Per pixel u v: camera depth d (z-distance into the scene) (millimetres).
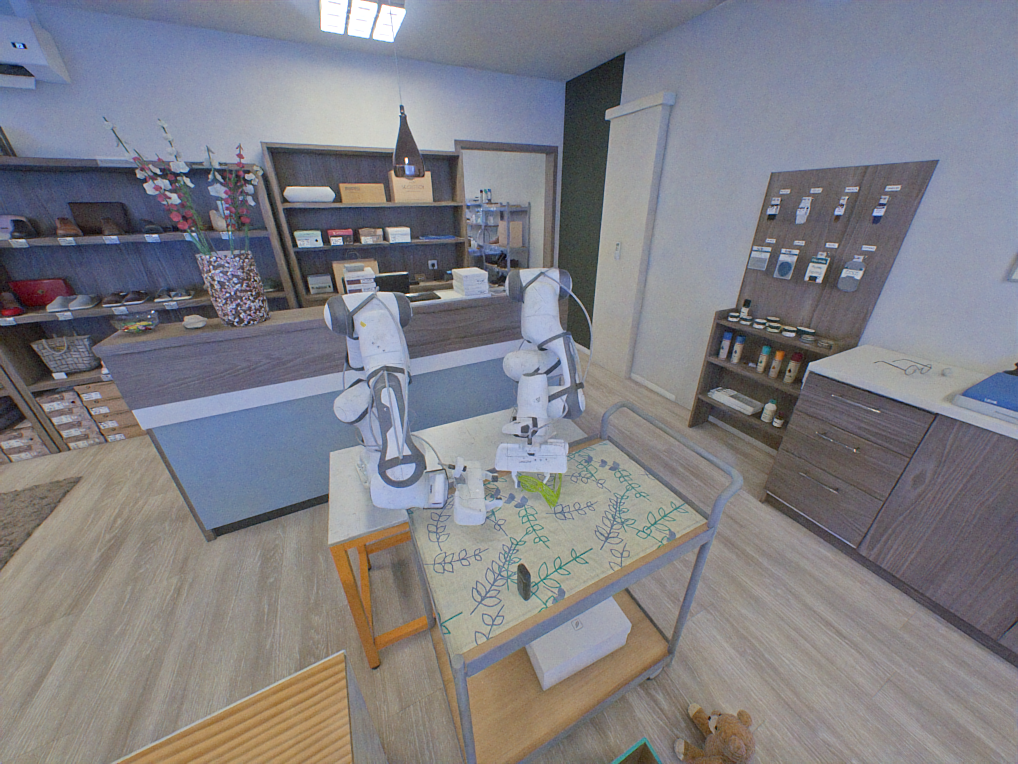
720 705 1242
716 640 1425
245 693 1288
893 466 1494
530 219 4693
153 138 2496
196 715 1233
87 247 2535
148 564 1759
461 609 770
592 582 822
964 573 1369
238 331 1539
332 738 599
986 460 1263
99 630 1486
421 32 2505
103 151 2418
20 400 2376
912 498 1460
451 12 2249
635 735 1174
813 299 2048
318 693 655
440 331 1964
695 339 2824
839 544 1778
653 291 3104
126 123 2416
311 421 1869
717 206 2458
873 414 1518
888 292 1780
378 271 3196
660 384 3245
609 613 1220
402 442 755
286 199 2936
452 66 3103
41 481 2305
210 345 1524
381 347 834
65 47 2194
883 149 1697
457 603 782
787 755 1128
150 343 1424
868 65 1686
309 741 596
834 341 1984
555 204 4010
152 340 1423
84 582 1678
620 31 2527
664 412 2974
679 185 2682
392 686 1301
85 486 2259
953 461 1336
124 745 1167
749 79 2135
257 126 2705
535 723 1053
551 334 1041
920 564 1479
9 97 2173
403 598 1592
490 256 5687
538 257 4704
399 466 768
